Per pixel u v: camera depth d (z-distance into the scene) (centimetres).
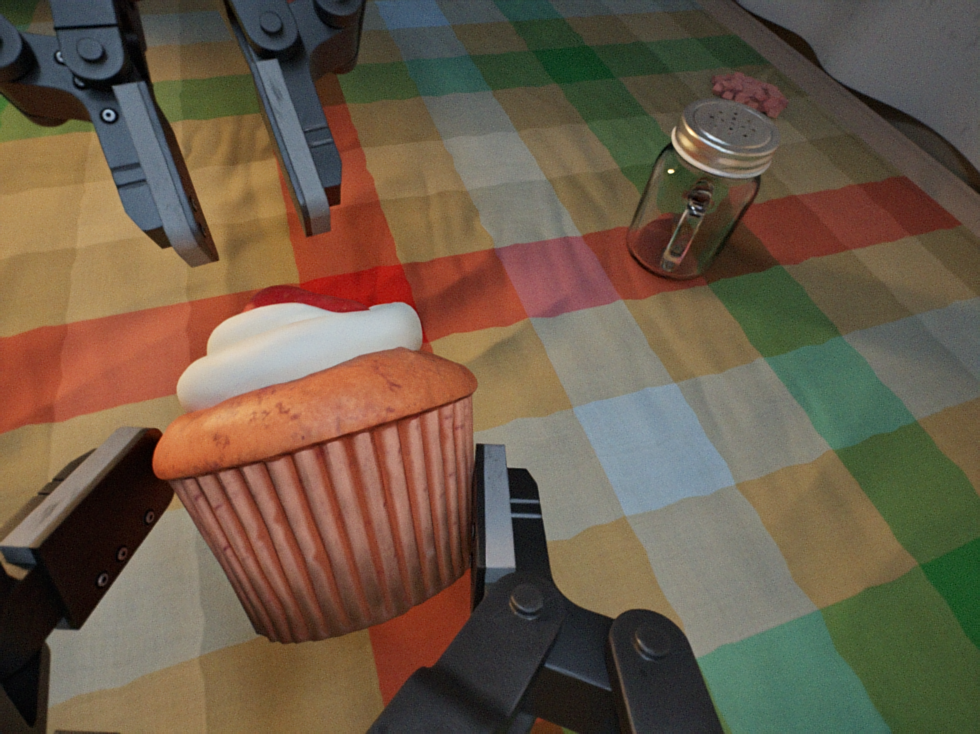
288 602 10.1
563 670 7.6
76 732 6.2
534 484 11.2
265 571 9.9
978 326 31.4
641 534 22.6
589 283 30.8
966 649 20.9
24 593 8.3
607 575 21.5
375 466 9.8
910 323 31.1
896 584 22.2
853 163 40.4
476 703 6.3
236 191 32.8
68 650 18.5
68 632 18.8
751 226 35.0
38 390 24.1
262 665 18.7
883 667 20.3
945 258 34.8
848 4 47.0
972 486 25.1
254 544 9.8
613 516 22.9
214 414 9.7
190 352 25.9
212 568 20.4
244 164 34.4
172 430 10.2
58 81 11.1
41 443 22.7
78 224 30.2
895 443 26.2
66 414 23.5
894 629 21.1
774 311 30.7
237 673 18.5
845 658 20.4
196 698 18.0
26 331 25.8
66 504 9.2
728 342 29.1
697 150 24.8
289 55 12.4
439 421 11.0
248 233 30.8
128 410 23.9
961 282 33.6
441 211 33.3
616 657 7.3
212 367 10.1
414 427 10.2
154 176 11.1
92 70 10.9
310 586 10.0
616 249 32.6
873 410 27.2
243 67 41.1
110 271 28.4
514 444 24.5
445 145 37.3
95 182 32.3
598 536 22.4
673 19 52.7
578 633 8.1
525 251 31.8
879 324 30.8
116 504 10.3
